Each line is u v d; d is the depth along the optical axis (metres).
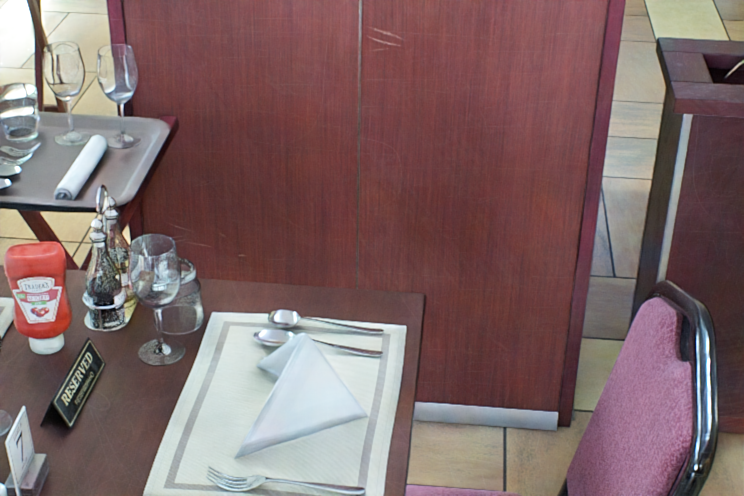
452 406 2.832
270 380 1.731
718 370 2.698
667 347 1.609
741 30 5.070
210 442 1.613
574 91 2.406
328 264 2.669
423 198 2.562
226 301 1.908
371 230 2.614
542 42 2.360
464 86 2.423
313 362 1.608
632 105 4.399
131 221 2.651
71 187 2.093
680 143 2.428
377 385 1.724
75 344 1.803
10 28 4.945
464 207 2.563
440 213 2.576
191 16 2.402
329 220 2.611
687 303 1.595
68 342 1.807
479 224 2.581
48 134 2.333
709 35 5.014
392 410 1.675
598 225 3.645
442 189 2.546
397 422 1.661
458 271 2.646
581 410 2.888
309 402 1.617
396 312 1.890
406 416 1.672
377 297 1.926
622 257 3.489
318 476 1.559
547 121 2.444
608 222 3.662
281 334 1.812
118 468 1.571
